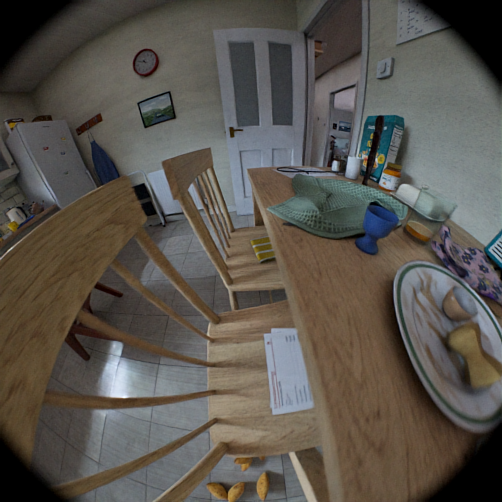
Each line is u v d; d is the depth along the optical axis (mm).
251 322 405
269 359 320
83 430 264
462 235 175
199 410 480
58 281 71
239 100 949
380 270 151
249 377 292
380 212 161
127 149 1203
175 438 365
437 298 97
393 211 244
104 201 124
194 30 492
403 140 337
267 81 826
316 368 91
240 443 177
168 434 375
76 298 86
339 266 165
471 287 78
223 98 915
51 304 61
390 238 195
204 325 835
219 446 162
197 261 1274
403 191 293
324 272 162
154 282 1124
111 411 399
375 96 357
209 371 307
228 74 765
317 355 98
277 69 752
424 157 279
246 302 939
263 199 336
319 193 312
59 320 65
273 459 300
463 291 70
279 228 238
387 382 66
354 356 90
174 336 782
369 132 413
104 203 124
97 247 117
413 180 357
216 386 279
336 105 3725
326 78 1677
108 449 241
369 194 289
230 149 1261
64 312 71
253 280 520
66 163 837
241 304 931
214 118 1152
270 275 530
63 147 749
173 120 1104
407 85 200
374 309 116
